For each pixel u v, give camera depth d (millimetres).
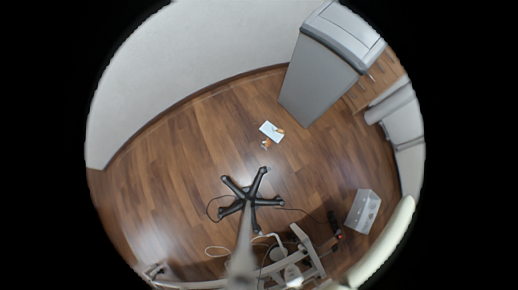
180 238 611
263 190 733
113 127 482
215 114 850
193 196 701
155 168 728
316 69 416
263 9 368
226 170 754
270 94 913
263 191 731
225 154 779
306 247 448
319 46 311
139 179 692
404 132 543
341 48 244
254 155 785
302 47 375
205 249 604
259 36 592
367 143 856
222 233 650
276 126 842
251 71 915
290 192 734
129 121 595
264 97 902
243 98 893
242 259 121
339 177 767
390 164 810
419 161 345
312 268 436
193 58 551
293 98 704
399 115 553
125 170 695
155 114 761
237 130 823
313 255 432
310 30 273
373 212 593
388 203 698
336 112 911
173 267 515
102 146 461
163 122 824
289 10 390
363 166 796
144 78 435
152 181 701
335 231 625
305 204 716
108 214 512
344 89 372
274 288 387
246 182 741
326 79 414
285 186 743
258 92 913
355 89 745
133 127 675
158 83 548
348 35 190
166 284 290
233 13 354
